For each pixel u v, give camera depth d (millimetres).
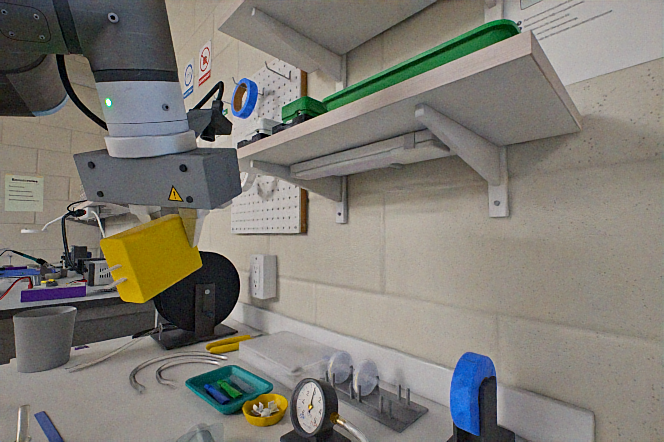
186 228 301
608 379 370
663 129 344
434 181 538
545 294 418
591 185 387
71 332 672
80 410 485
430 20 553
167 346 738
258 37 627
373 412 472
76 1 207
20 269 2104
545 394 414
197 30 1353
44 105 304
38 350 619
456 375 370
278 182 833
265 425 442
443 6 536
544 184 422
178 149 266
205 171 250
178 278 297
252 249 965
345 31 609
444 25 533
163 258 283
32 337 615
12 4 192
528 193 436
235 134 1018
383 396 515
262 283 836
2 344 1015
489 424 369
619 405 363
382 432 431
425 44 558
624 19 369
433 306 533
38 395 530
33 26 203
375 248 624
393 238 594
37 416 466
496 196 454
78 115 2691
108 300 1158
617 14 374
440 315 522
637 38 361
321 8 547
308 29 603
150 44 237
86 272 1449
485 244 474
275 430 435
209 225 1201
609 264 373
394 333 586
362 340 630
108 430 435
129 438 418
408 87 291
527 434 414
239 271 1026
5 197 2369
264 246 916
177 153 267
